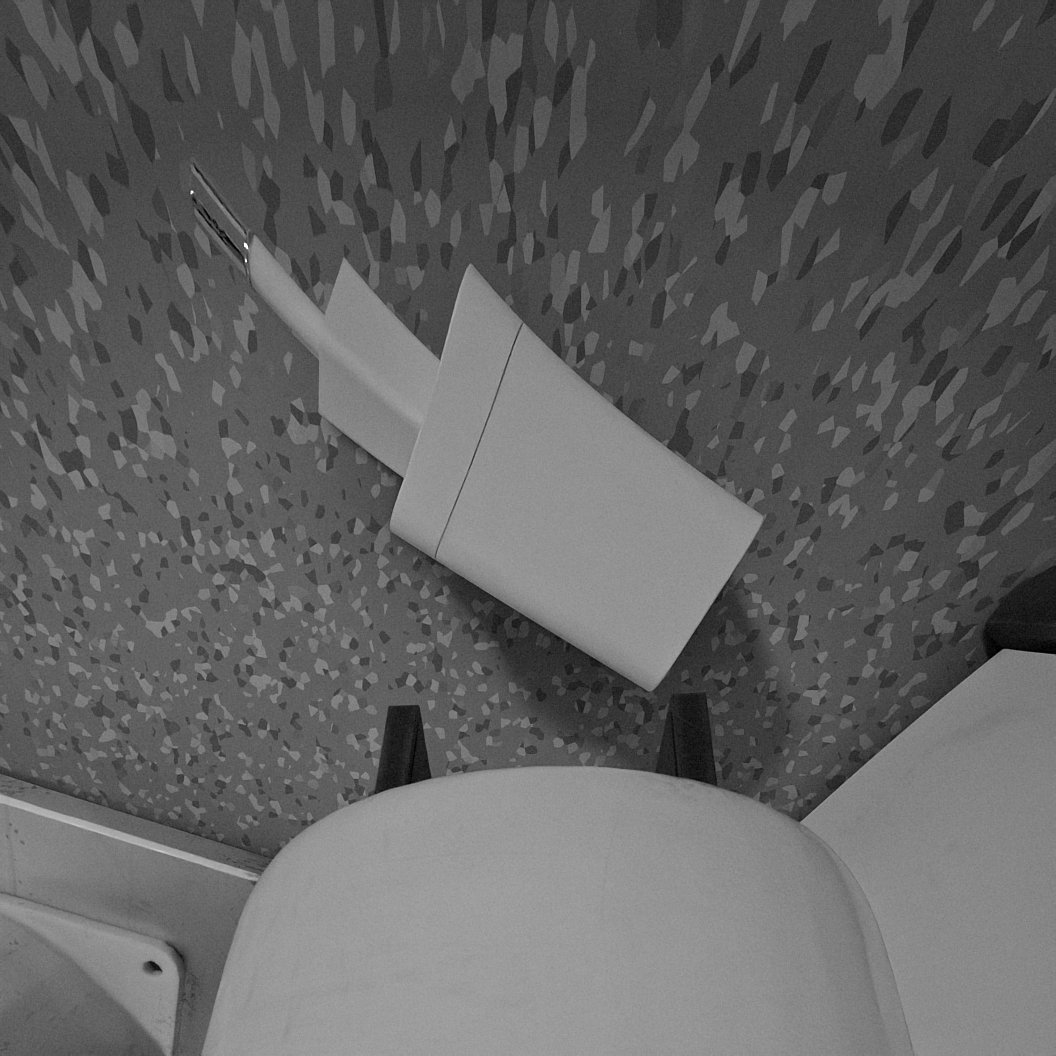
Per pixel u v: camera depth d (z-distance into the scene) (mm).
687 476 116
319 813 199
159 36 143
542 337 146
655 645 127
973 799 138
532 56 138
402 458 126
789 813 184
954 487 152
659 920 60
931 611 161
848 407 148
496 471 117
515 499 119
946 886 135
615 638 127
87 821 193
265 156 144
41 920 204
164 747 195
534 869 62
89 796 205
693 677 171
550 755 184
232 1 141
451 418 115
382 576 168
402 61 139
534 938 59
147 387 158
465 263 144
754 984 58
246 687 184
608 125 139
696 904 61
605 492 117
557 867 62
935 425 149
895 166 139
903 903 140
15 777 204
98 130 148
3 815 194
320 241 146
